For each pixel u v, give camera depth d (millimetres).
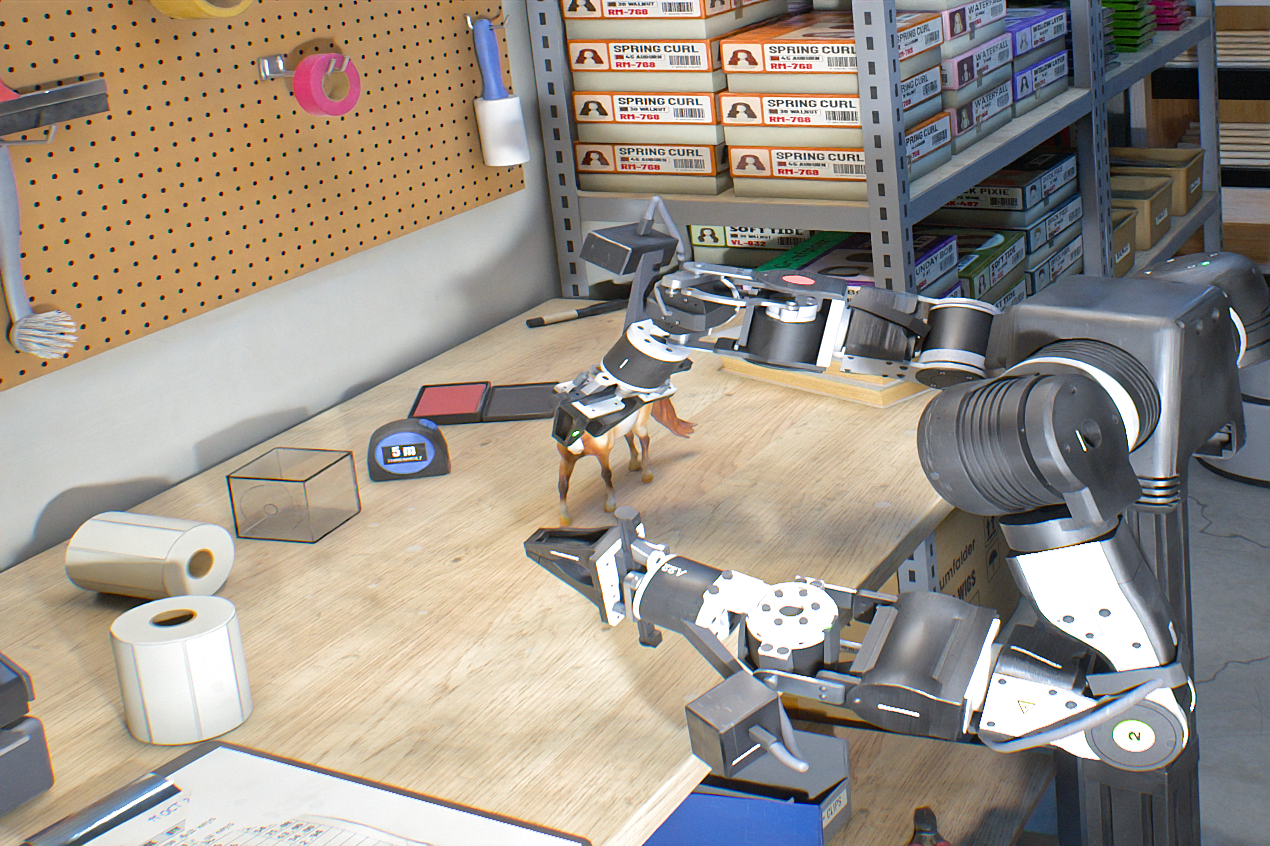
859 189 2373
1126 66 3368
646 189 2483
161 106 1826
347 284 2132
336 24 2067
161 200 1829
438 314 2295
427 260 2272
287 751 1329
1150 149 4047
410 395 2121
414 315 2250
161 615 1372
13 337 1641
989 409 1170
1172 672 1145
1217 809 2513
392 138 2163
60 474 1751
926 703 1175
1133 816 1382
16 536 1705
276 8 1976
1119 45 3543
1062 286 1342
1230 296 1407
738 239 2789
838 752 2222
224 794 1268
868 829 2207
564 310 2444
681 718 1350
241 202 1933
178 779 1290
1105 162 3209
